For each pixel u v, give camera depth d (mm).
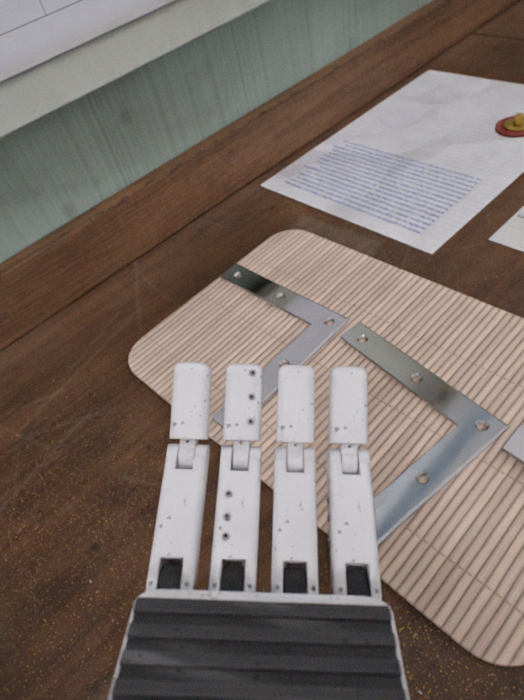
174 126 463
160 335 400
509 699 216
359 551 163
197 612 139
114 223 446
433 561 253
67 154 410
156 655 129
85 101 400
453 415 301
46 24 325
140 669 128
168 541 165
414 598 244
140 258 482
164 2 369
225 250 465
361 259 413
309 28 515
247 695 122
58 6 325
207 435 188
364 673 127
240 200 516
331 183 503
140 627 135
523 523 257
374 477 288
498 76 584
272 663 128
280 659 129
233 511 170
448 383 320
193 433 184
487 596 238
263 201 506
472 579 244
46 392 389
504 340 333
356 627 138
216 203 514
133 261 480
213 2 397
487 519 261
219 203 519
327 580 261
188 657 129
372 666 128
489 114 532
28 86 337
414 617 243
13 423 375
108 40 358
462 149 498
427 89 596
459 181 465
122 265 473
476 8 656
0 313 414
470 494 271
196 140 486
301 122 541
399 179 485
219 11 404
